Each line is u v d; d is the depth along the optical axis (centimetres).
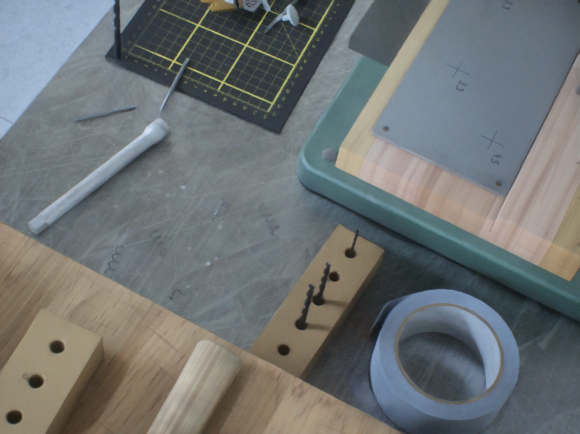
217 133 102.9
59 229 95.9
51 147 100.1
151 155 100.8
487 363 92.4
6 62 194.5
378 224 99.7
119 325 77.6
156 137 100.2
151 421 74.3
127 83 104.7
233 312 93.7
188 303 93.6
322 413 75.9
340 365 92.2
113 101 103.5
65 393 71.0
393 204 97.3
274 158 102.1
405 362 93.0
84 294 78.5
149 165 100.3
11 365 71.6
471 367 93.4
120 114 102.8
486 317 90.8
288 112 104.5
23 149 99.7
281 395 76.2
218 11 107.5
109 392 75.0
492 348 90.8
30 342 72.6
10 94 191.1
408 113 79.5
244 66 106.8
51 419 70.1
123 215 97.3
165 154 101.1
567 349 95.2
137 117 102.8
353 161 78.2
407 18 87.7
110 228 96.5
